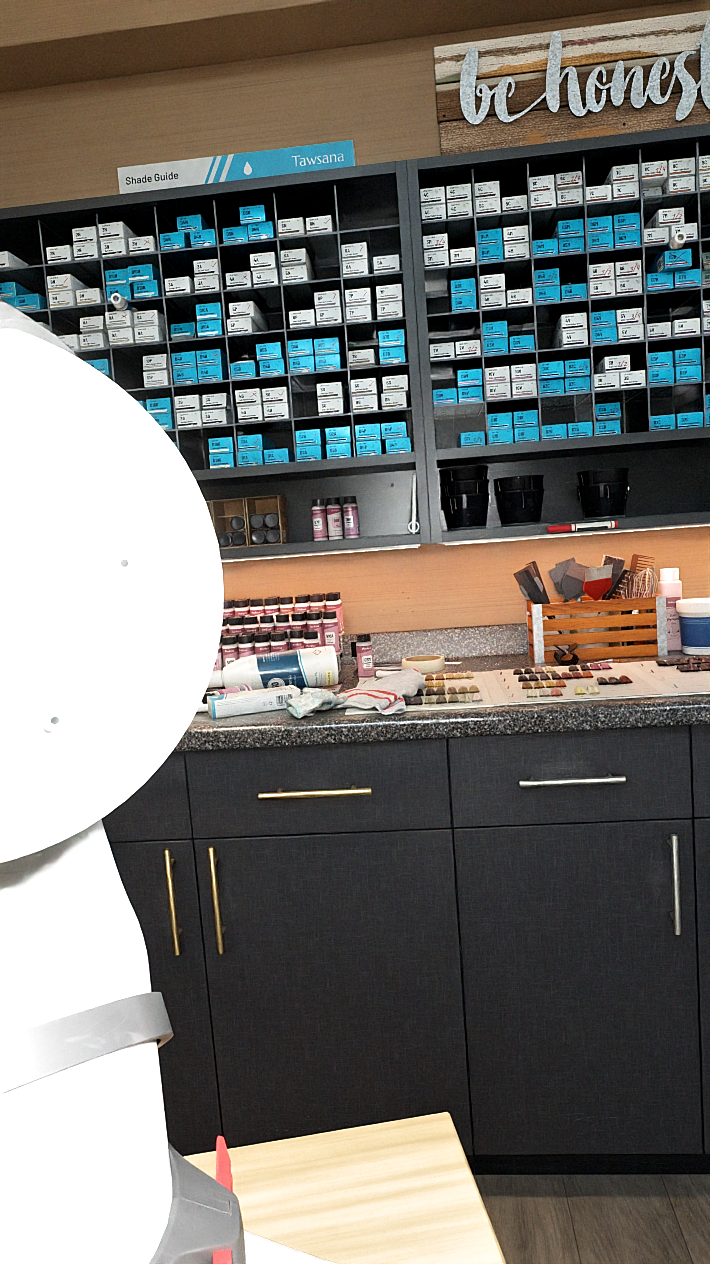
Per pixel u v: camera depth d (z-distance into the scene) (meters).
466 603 1.981
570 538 1.941
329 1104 1.516
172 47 1.809
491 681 1.631
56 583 0.128
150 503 0.144
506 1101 1.485
